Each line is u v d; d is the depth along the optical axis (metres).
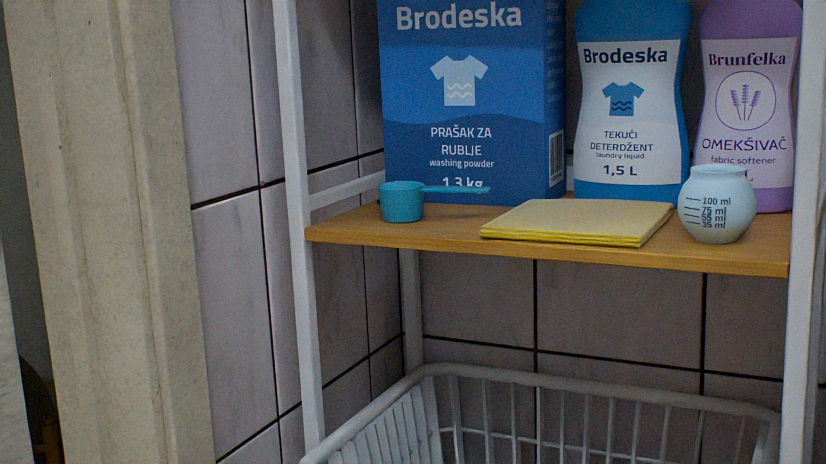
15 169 1.515
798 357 0.751
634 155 0.941
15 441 0.866
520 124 0.976
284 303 0.990
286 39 0.901
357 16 1.090
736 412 1.031
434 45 0.996
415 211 0.944
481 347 1.200
